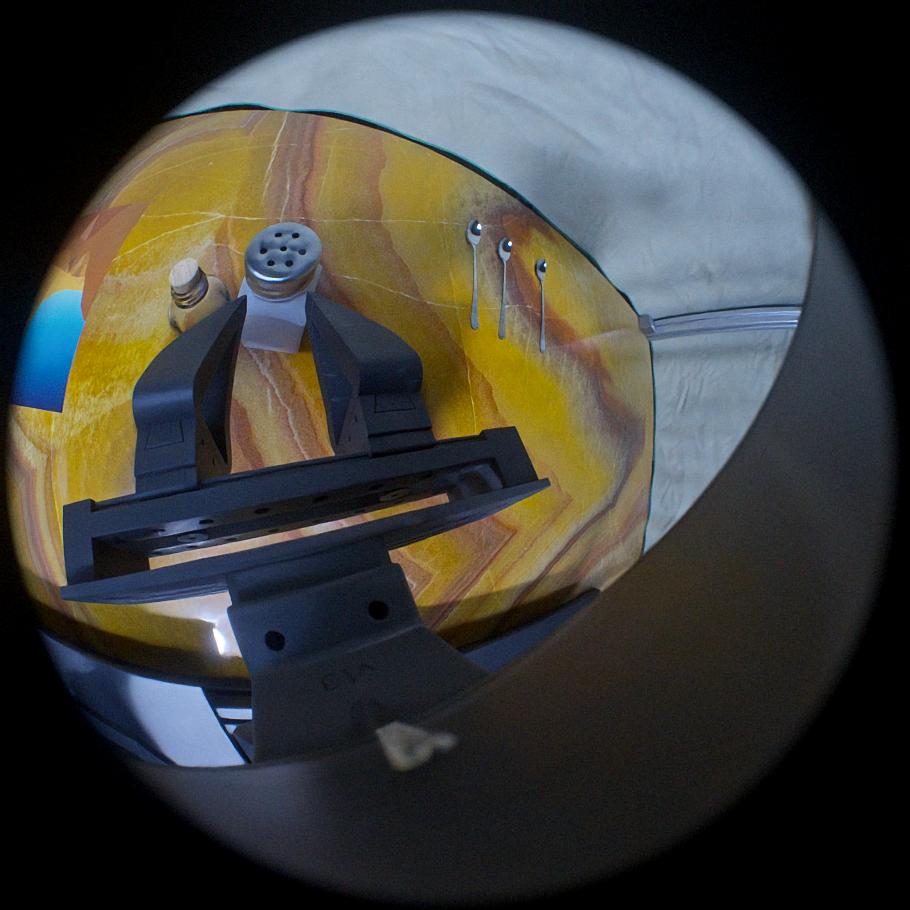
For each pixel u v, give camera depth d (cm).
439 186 23.5
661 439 59.9
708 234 23.2
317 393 19.5
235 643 15.3
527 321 31.9
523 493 7.5
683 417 55.0
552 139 18.5
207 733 8.5
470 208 26.3
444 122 17.4
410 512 5.0
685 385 54.4
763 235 13.9
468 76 9.1
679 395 56.2
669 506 57.3
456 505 5.8
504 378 29.9
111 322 7.8
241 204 12.5
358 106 13.2
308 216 16.6
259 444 17.2
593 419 41.3
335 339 8.0
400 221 21.6
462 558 27.9
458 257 25.8
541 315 33.5
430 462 7.7
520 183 28.8
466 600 28.5
